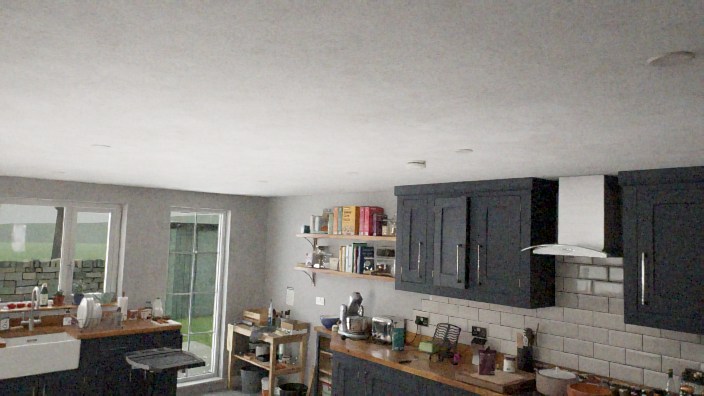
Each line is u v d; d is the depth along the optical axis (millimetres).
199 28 1130
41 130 2448
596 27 1060
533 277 3593
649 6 963
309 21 1070
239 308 6459
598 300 3540
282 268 6416
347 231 5242
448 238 4094
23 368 4470
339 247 5626
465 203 3957
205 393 6091
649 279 3017
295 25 1093
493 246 3794
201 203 6173
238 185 5070
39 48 1307
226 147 2746
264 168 3612
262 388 6025
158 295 5818
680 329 2889
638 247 3071
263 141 2521
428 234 4263
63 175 4656
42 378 4571
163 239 5870
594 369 3532
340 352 4554
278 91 1610
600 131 2046
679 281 2914
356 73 1403
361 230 5088
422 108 1763
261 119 2024
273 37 1165
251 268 6583
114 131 2400
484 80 1430
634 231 3093
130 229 5643
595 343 3539
